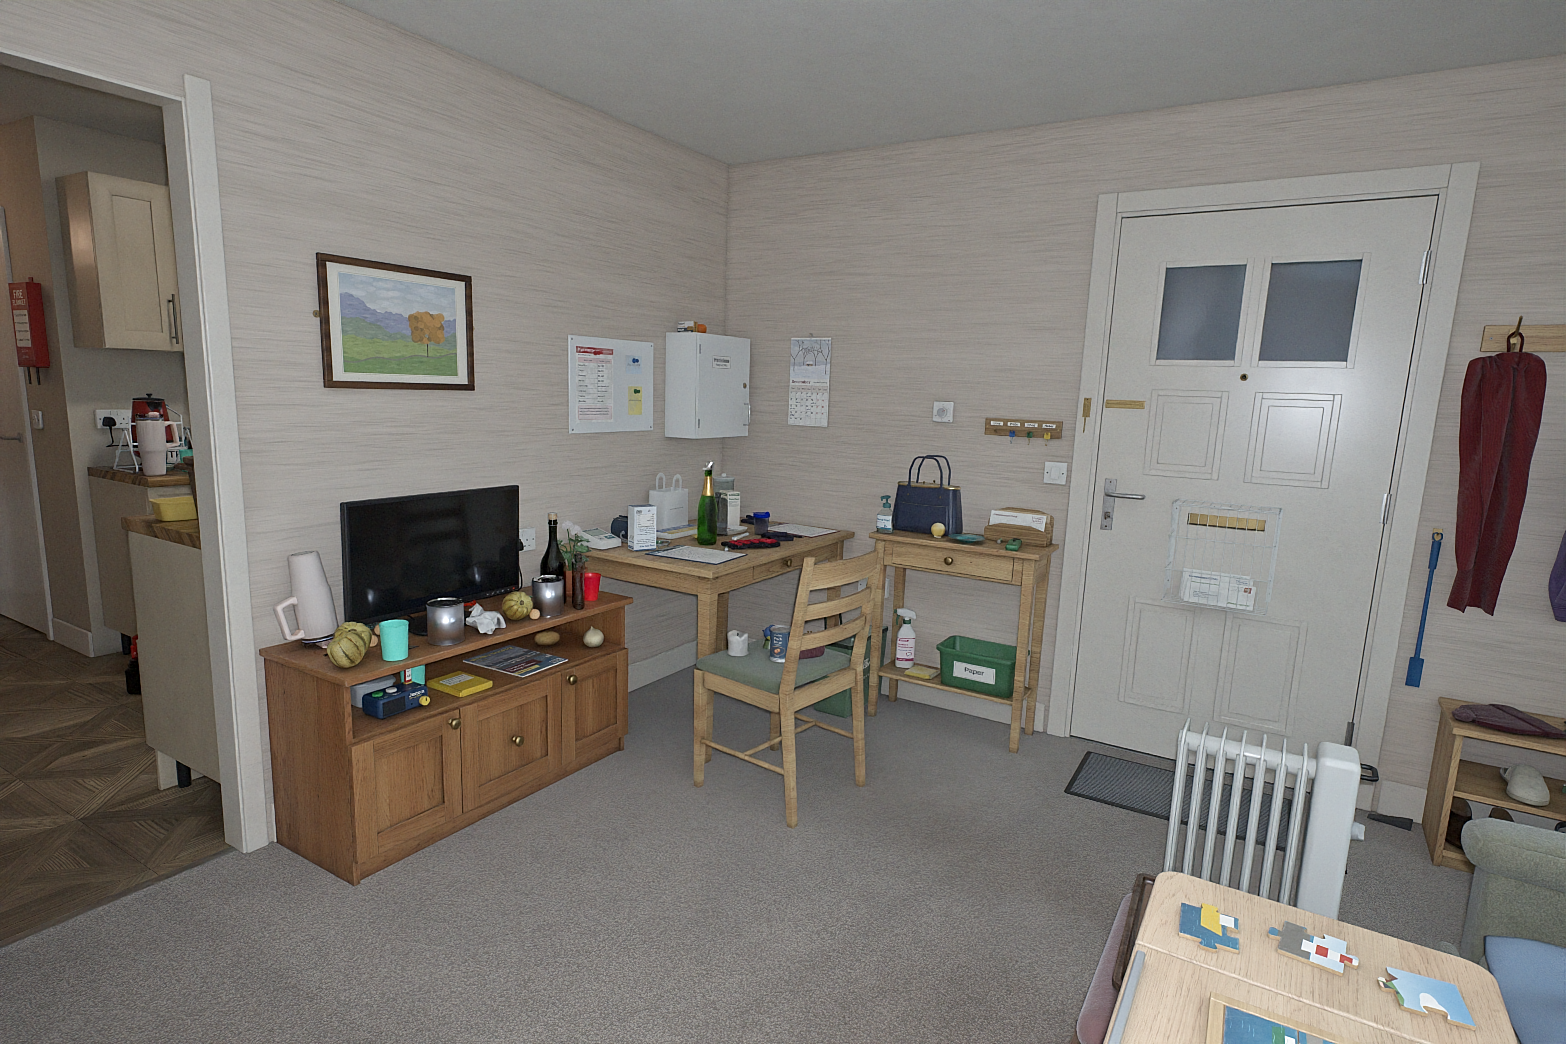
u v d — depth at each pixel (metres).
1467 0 2.150
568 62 2.762
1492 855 1.503
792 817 2.668
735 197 3.977
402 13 2.438
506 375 3.024
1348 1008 0.917
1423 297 2.688
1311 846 1.938
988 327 3.426
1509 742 2.457
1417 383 2.711
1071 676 3.429
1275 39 2.408
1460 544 2.619
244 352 2.278
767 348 3.990
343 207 2.458
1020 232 3.312
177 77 2.078
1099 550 3.310
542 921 2.176
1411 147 2.658
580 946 2.086
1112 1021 0.884
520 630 2.647
